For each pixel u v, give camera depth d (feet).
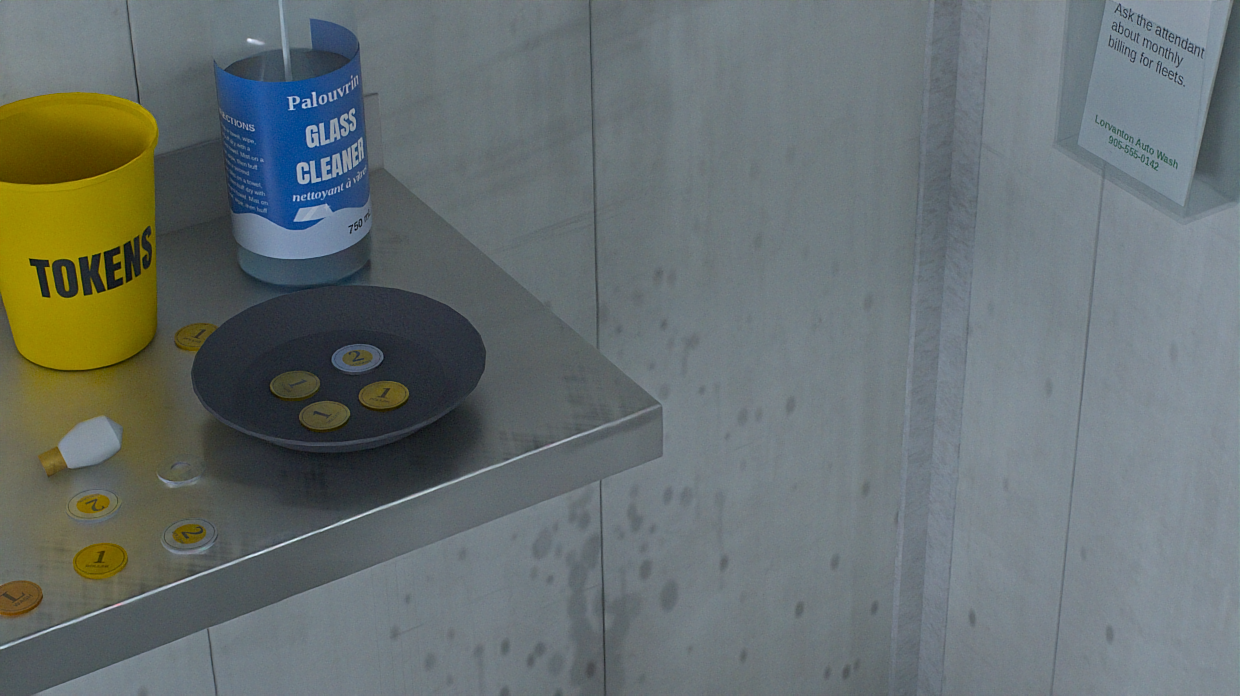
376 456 4.290
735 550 6.303
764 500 6.276
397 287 4.753
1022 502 6.269
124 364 4.541
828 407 6.246
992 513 6.396
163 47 4.772
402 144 5.175
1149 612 5.957
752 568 6.369
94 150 4.592
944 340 6.319
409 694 5.910
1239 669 5.731
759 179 5.764
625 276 5.678
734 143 5.672
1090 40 5.507
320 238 4.694
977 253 6.109
